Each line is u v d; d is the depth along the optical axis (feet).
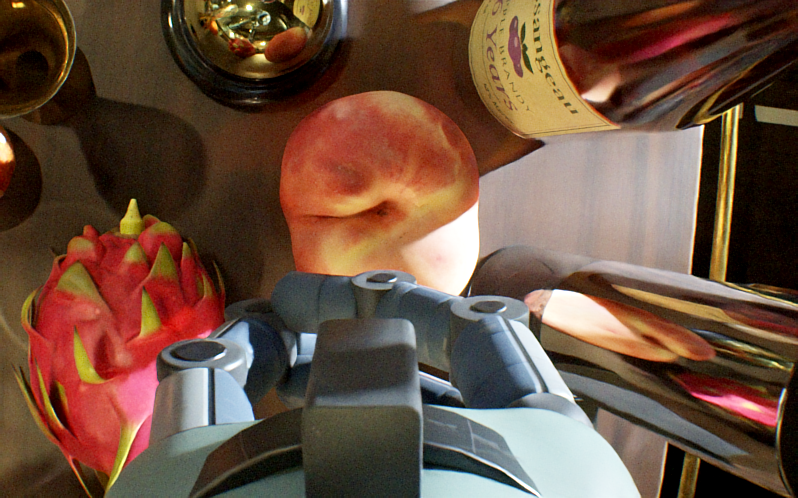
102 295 1.115
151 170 1.359
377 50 1.429
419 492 0.357
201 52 1.291
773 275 4.503
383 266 1.167
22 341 1.314
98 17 1.350
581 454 0.430
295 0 1.222
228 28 1.222
